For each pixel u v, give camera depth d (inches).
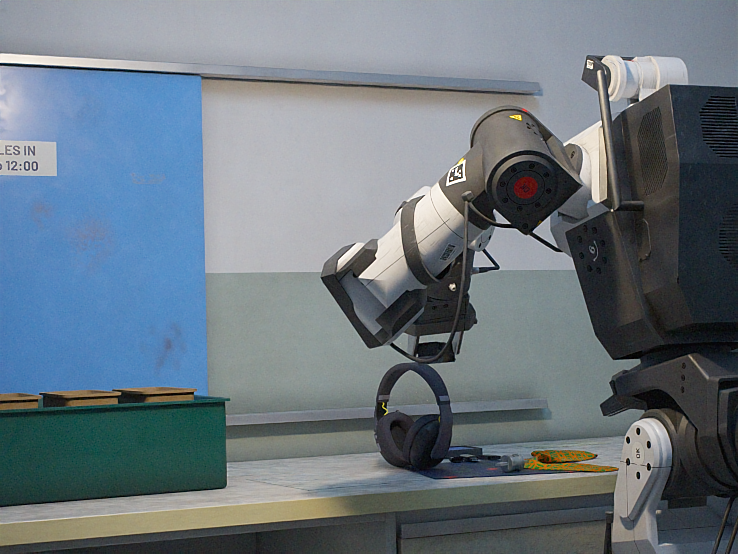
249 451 109.58
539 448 113.33
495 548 92.20
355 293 78.83
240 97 110.20
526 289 120.31
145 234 105.32
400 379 115.14
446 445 98.39
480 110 119.01
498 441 118.72
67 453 86.68
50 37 104.21
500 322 119.16
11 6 103.10
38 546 80.39
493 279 119.01
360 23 114.66
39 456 85.88
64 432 86.64
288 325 111.25
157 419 89.39
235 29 110.20
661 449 73.32
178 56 108.22
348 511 86.58
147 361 105.08
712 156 71.13
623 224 73.82
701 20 128.84
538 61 121.52
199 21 109.01
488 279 118.82
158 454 89.34
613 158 73.21
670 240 71.13
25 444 85.52
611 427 123.42
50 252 102.36
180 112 106.74
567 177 72.85
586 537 95.11
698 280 71.04
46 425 86.14
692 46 128.33
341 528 95.14
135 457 88.65
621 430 123.84
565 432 121.47
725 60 129.82
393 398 114.82
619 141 74.80
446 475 95.28
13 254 101.26
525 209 73.24
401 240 76.38
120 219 104.57
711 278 71.31
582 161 75.18
